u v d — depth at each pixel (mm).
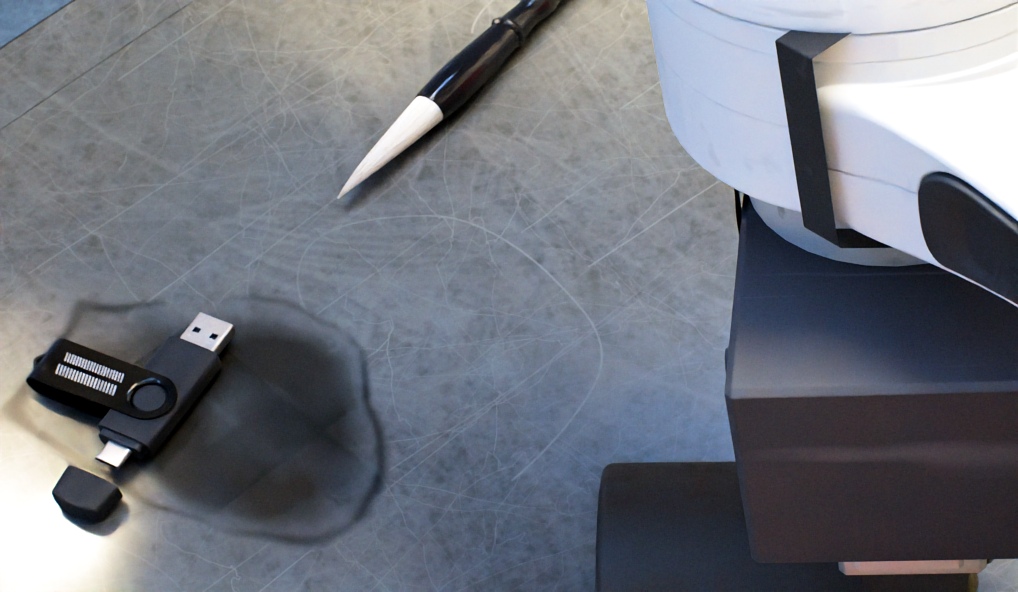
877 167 406
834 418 435
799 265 456
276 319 689
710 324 674
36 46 770
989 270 402
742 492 456
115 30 773
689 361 666
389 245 703
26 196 730
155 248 711
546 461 649
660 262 690
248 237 710
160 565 638
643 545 551
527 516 638
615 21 754
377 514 643
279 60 757
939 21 391
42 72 763
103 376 668
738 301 452
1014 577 611
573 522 635
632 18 754
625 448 649
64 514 652
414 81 745
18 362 688
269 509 646
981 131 394
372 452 656
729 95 418
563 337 675
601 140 722
